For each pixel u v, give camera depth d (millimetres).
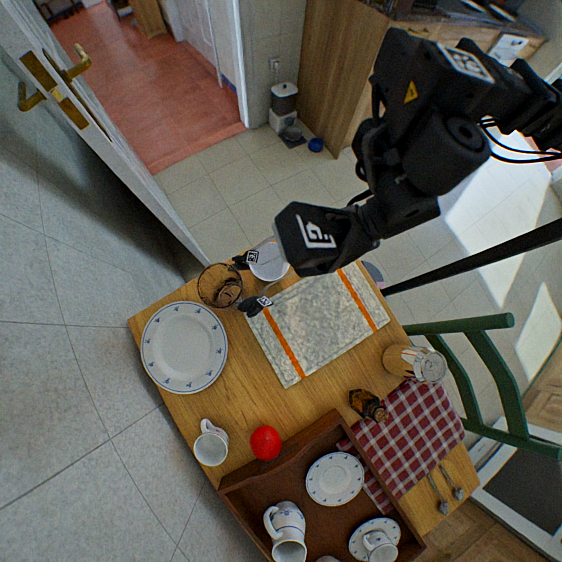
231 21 795
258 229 1288
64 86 226
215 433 351
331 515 354
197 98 1531
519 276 1256
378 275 1074
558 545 305
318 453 382
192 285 454
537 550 358
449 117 98
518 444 306
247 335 436
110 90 1596
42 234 313
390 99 119
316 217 176
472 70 73
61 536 122
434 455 379
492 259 432
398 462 379
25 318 222
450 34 673
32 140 356
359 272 459
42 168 370
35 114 390
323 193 1344
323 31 816
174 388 396
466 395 443
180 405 406
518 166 1484
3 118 269
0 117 261
